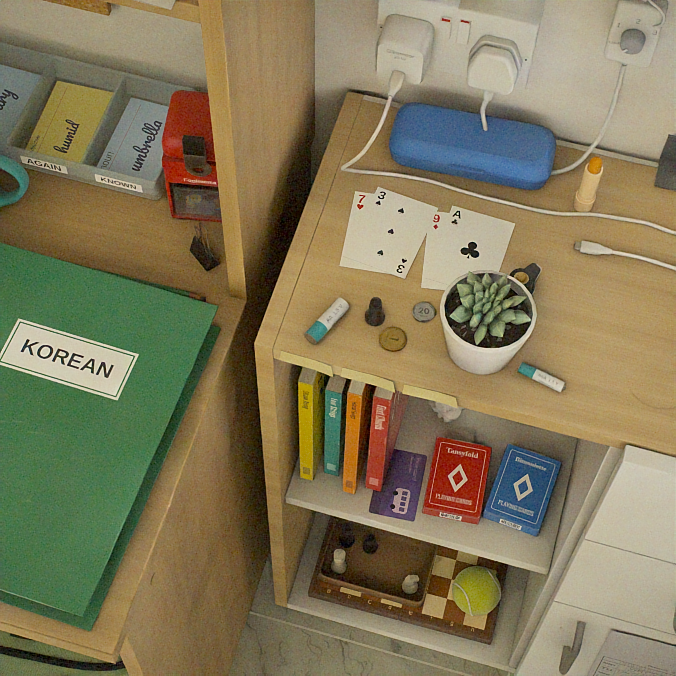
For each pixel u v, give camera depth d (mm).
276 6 1085
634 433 1140
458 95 1299
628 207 1260
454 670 1841
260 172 1185
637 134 1274
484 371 1156
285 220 1383
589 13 1159
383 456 1424
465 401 1158
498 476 1500
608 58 1174
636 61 1167
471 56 1185
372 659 1847
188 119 1224
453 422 1555
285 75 1185
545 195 1266
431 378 1164
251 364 1401
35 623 1110
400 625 1792
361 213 1251
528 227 1247
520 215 1254
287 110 1232
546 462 1509
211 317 1212
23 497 1121
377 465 1448
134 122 1372
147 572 1148
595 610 1444
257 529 1744
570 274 1221
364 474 1520
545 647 1596
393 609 1786
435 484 1494
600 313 1200
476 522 1484
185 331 1205
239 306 1269
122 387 1174
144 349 1195
